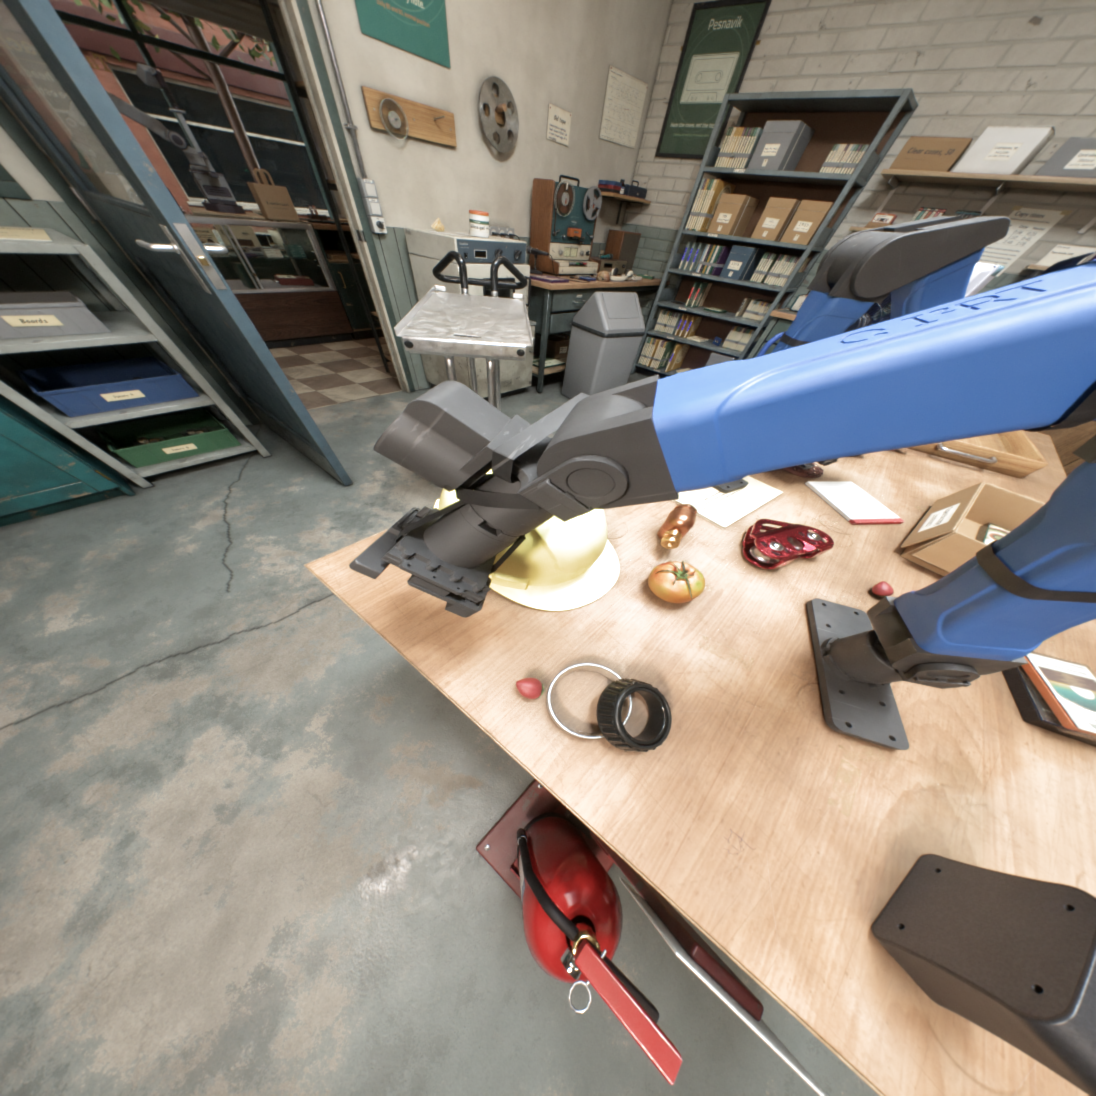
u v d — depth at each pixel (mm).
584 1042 594
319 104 1344
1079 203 1609
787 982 218
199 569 1219
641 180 2489
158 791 777
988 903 214
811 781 302
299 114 1585
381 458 1838
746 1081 581
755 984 658
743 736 323
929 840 279
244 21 2928
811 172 1844
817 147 1932
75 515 1345
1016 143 1486
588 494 169
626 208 2653
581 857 530
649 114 2244
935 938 211
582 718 321
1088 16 1353
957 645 244
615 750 304
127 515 1371
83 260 1201
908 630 286
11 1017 559
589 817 269
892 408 117
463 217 1947
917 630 266
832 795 295
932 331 105
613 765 296
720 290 2638
